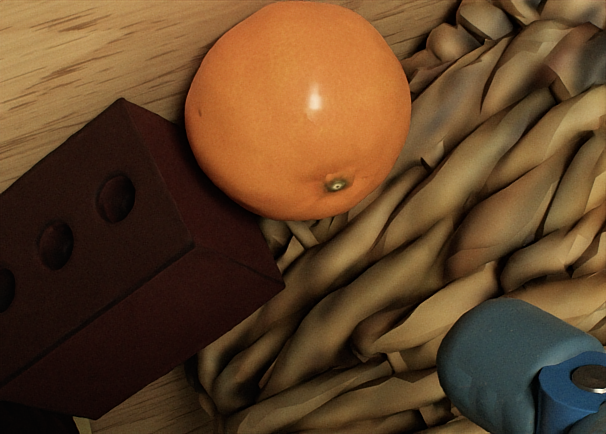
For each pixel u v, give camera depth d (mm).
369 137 267
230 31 276
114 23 268
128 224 278
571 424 145
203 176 304
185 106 285
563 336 156
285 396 345
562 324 160
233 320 311
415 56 320
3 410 333
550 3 295
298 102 258
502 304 166
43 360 282
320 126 259
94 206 285
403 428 320
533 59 289
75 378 298
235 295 298
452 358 164
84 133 293
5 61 262
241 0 281
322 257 335
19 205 296
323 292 343
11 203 298
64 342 279
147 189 278
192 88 280
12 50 260
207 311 299
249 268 290
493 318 163
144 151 281
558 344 155
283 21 265
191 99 279
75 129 294
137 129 284
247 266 289
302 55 259
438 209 307
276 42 262
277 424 345
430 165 313
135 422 466
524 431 153
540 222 288
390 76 271
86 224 284
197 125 275
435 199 305
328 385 336
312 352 337
